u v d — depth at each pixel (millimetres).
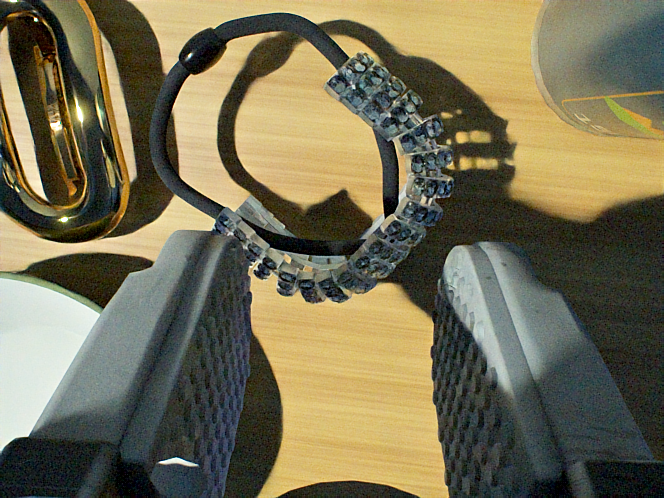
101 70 126
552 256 146
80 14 123
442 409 94
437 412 95
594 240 144
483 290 73
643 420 158
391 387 160
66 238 141
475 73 134
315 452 169
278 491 174
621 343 151
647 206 140
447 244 147
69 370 58
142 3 135
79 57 123
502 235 145
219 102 140
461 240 146
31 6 123
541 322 66
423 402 161
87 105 126
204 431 71
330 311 155
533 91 134
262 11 133
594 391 57
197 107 141
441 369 94
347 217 147
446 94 136
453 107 137
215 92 140
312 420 166
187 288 71
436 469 167
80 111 126
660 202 140
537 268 147
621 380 155
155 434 52
